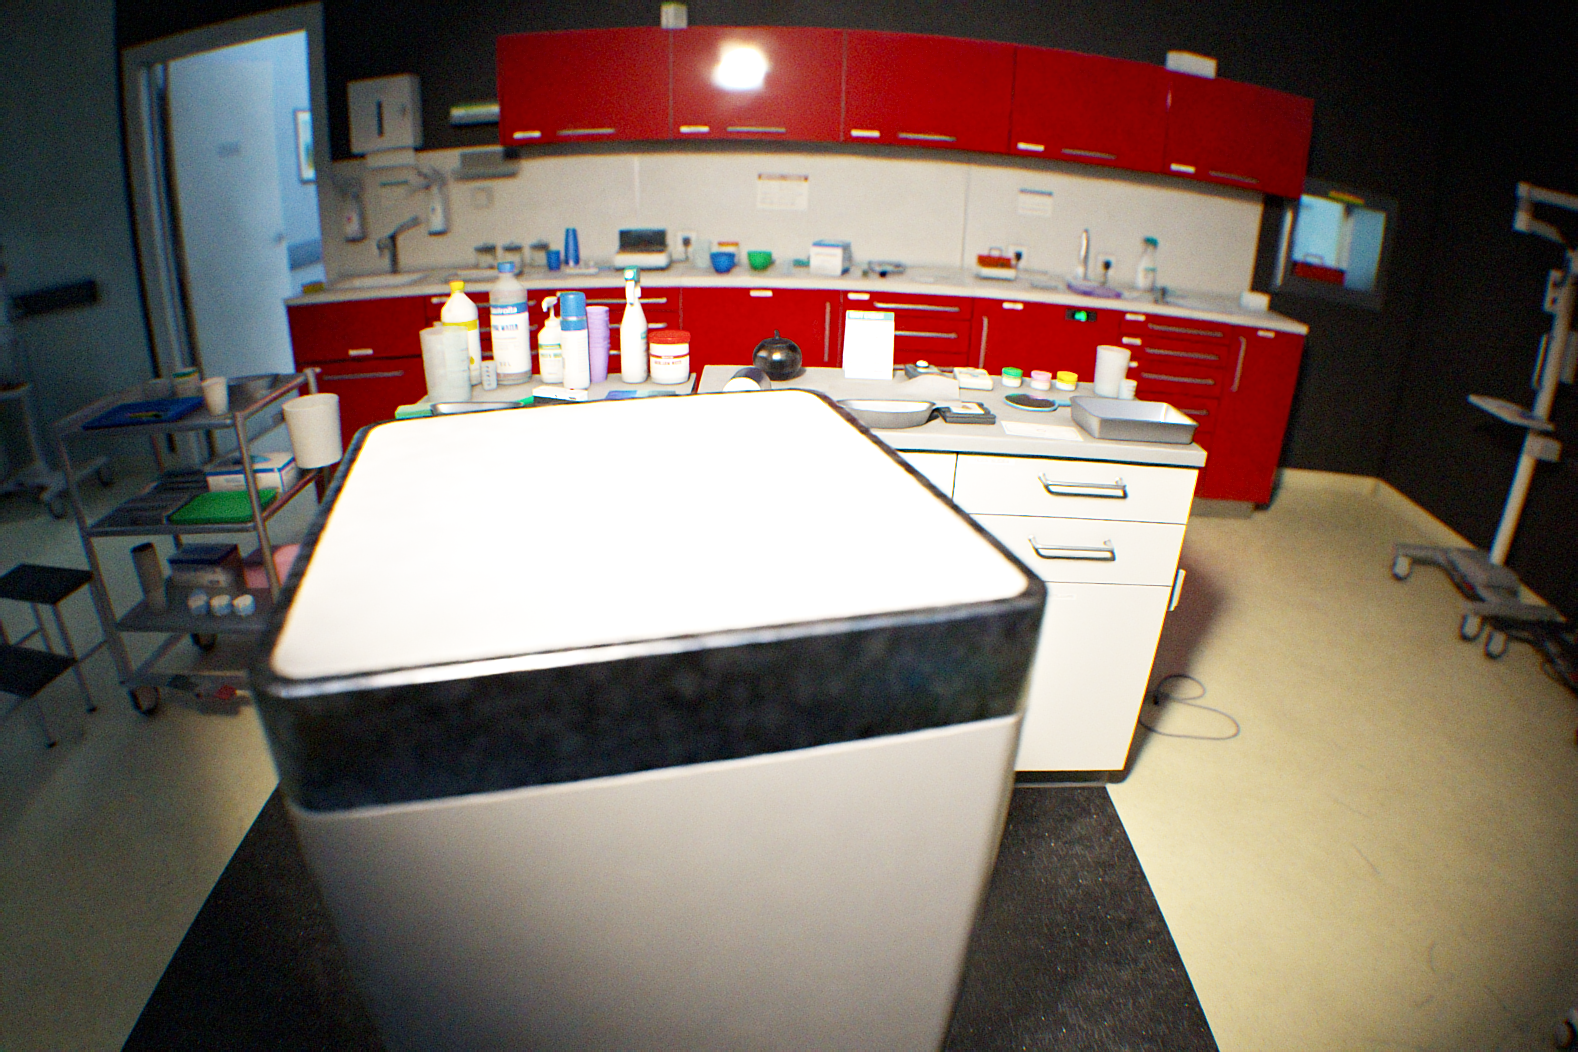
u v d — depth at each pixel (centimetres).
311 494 375.1
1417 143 321.5
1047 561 175.7
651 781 77.2
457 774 71.8
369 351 330.5
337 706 65.8
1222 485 358.5
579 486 100.8
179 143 344.5
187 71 334.7
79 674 221.0
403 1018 84.6
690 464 107.4
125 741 216.4
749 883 86.6
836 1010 101.3
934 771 85.5
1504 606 273.5
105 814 190.6
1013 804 207.7
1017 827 200.7
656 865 82.3
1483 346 319.1
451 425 122.1
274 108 442.6
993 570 84.0
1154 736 231.3
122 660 214.4
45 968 147.9
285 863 182.6
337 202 346.6
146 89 315.6
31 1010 138.3
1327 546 351.2
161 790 200.3
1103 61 291.0
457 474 104.5
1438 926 166.8
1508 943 159.6
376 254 359.5
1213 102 295.8
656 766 76.6
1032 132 306.9
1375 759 221.1
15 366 338.4
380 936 78.3
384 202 347.9
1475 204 307.7
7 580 217.7
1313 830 197.1
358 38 311.0
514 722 70.8
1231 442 348.6
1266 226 349.6
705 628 73.6
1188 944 168.7
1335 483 411.7
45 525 352.9
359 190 342.1
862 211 354.2
